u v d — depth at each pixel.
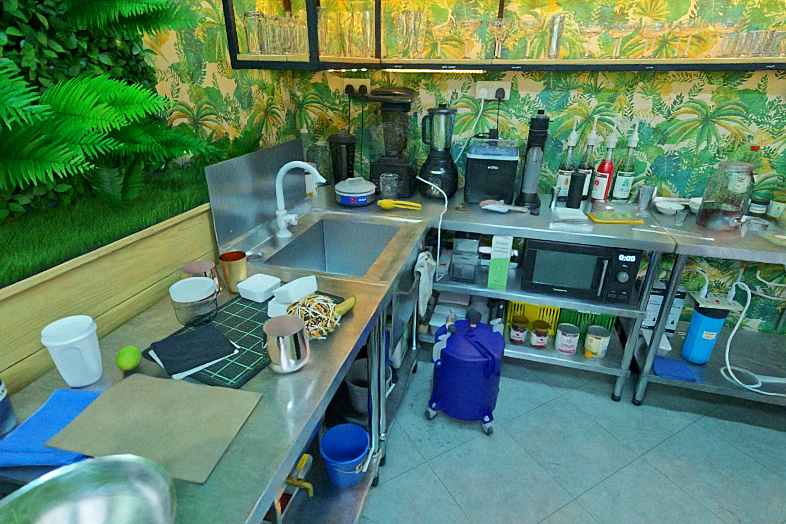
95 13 1.097
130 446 0.771
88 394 0.860
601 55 2.055
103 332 1.113
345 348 1.053
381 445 1.682
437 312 2.321
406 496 1.616
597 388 2.169
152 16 1.148
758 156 2.049
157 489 0.624
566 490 1.651
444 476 1.695
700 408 2.060
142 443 0.780
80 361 0.895
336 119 2.528
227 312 1.194
